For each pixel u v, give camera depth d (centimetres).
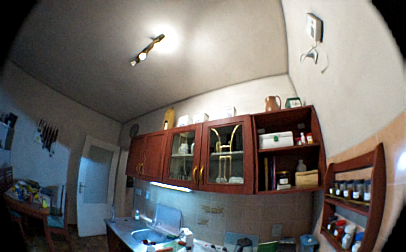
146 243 89.4
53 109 119.7
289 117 80.7
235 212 92.1
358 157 20.1
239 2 53.5
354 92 20.5
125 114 226.5
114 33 71.1
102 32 65.8
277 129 98.1
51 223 44.9
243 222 85.3
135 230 96.3
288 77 106.9
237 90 134.8
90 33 61.4
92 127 201.1
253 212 84.9
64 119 143.3
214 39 86.8
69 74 100.5
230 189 73.5
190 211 112.5
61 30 39.0
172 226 113.0
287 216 69.8
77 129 169.5
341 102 30.7
